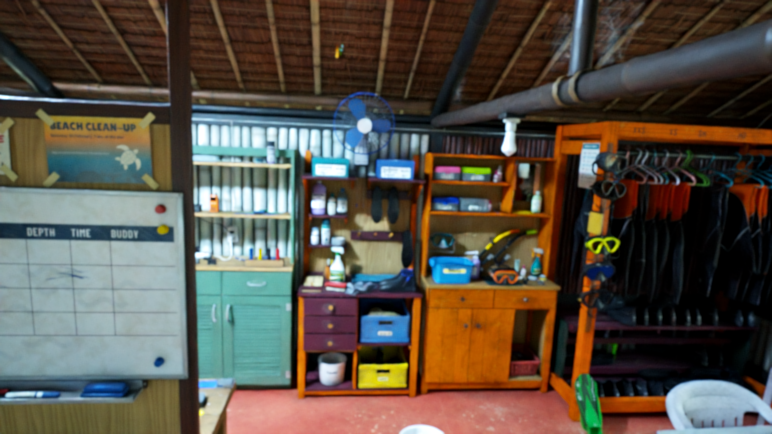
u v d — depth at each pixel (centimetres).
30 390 129.6
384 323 332.4
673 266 324.6
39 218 122.6
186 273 130.0
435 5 262.4
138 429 136.5
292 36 287.5
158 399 135.5
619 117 367.2
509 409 331.1
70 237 124.2
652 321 347.5
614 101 357.1
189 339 133.3
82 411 133.9
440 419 315.1
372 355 374.1
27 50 298.6
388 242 361.0
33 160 121.1
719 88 345.1
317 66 311.7
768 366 372.3
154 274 128.0
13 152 120.3
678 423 205.1
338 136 319.6
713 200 326.6
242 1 260.1
